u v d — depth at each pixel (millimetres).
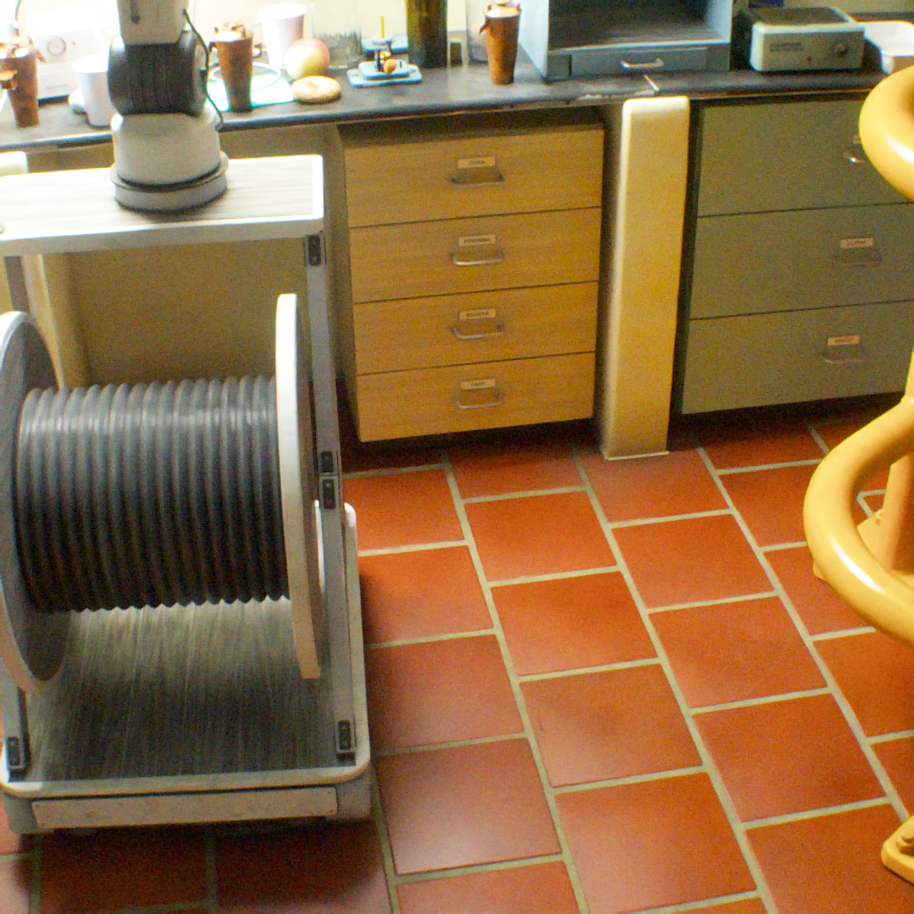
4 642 1899
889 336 2999
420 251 2740
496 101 2562
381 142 2626
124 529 1969
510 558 2745
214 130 2109
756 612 2595
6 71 2444
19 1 2706
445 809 2217
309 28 2857
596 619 2591
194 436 1983
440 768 2291
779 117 2677
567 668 2484
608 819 2191
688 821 2181
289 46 2695
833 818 2173
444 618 2603
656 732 2347
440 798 2236
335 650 2098
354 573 2475
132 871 2114
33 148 2460
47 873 2109
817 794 2217
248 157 2988
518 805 2221
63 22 2569
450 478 2975
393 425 2946
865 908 2022
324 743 2132
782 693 2416
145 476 1961
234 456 1982
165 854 2143
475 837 2167
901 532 2575
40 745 2129
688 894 2061
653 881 2084
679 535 2794
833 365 3016
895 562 2614
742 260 2838
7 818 2202
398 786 2259
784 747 2307
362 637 2341
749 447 3046
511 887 2083
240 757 2109
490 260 2734
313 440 3103
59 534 1963
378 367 2865
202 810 2098
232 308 3176
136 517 1963
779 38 2620
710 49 2659
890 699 2391
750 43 2670
